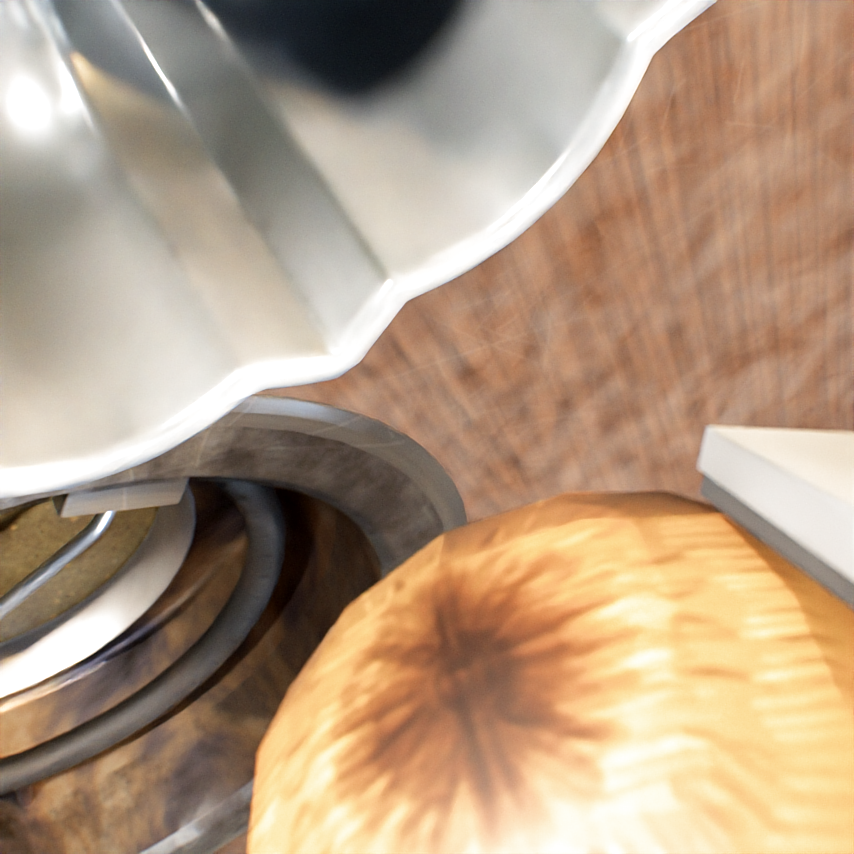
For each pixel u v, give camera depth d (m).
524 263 0.413
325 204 0.239
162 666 0.671
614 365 0.491
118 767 0.647
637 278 0.453
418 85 0.246
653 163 0.407
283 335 0.234
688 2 0.212
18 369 0.229
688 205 0.435
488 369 0.449
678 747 0.066
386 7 0.252
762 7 0.377
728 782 0.065
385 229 0.234
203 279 0.236
